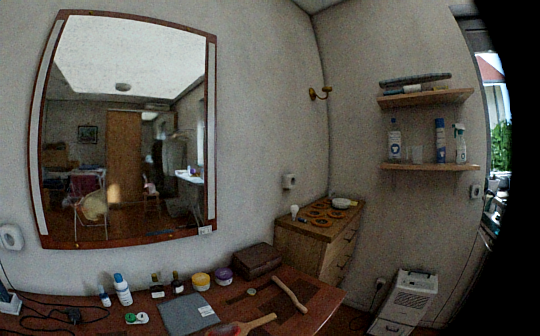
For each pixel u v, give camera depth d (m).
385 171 0.750
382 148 0.773
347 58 0.928
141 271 0.441
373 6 0.647
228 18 0.643
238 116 0.656
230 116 0.636
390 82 0.624
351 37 0.866
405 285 0.365
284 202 0.807
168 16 0.501
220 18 0.620
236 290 0.465
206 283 0.466
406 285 0.360
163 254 0.486
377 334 0.332
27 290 0.193
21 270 0.205
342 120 1.015
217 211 0.600
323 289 0.399
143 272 0.444
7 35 0.187
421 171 0.542
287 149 0.818
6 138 0.236
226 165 0.623
